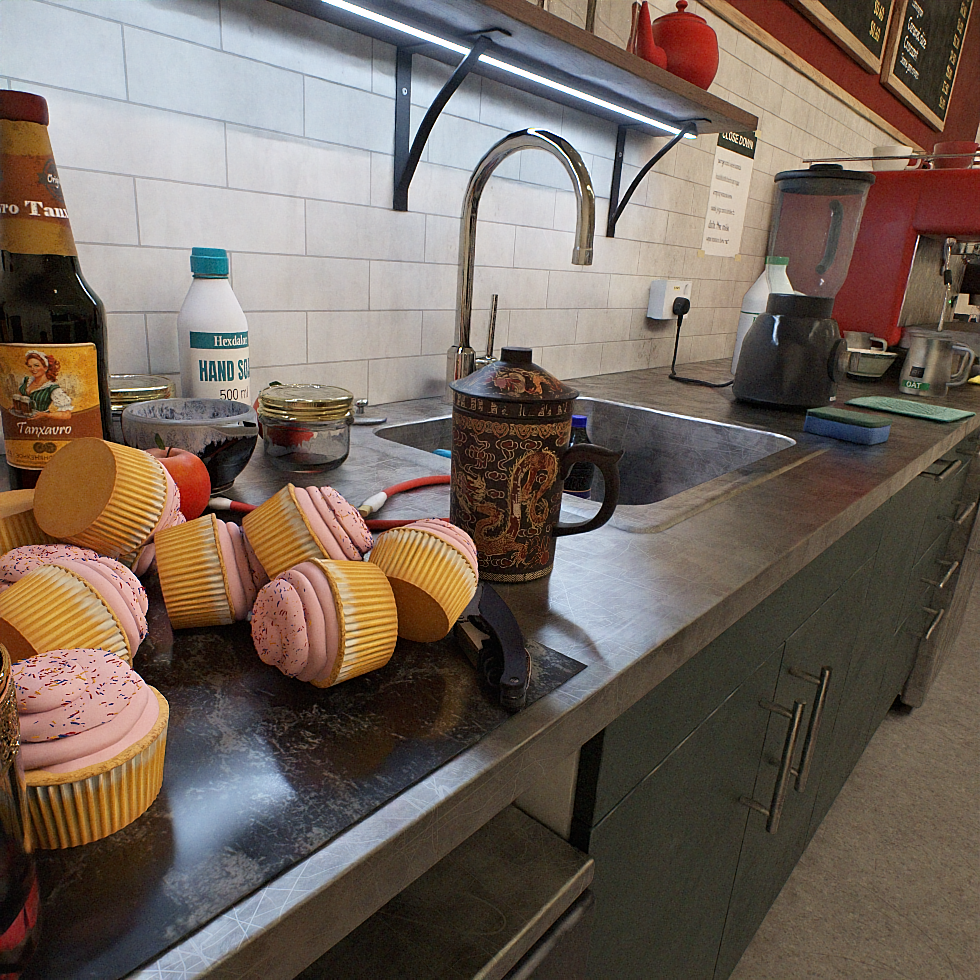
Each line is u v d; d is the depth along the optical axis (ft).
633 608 1.494
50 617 0.937
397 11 2.501
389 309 3.248
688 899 2.487
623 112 3.637
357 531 1.257
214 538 1.227
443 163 3.274
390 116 2.995
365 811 0.897
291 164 2.713
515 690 1.102
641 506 2.122
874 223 5.636
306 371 2.994
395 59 2.944
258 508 1.269
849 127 7.087
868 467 2.787
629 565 1.710
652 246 4.833
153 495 1.232
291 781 0.939
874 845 4.954
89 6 2.108
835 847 4.914
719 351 6.075
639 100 3.568
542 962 1.512
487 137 3.441
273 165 2.660
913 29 7.531
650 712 1.770
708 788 2.330
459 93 3.243
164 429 1.826
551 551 1.613
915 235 5.502
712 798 2.397
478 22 2.560
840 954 4.131
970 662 7.496
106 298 2.340
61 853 0.807
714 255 5.561
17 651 0.936
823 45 6.097
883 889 4.597
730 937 3.195
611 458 1.494
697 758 2.159
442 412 3.232
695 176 5.036
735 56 5.042
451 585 1.220
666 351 5.356
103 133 2.216
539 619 1.421
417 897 1.524
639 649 1.333
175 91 2.342
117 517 1.183
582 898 1.646
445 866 1.606
